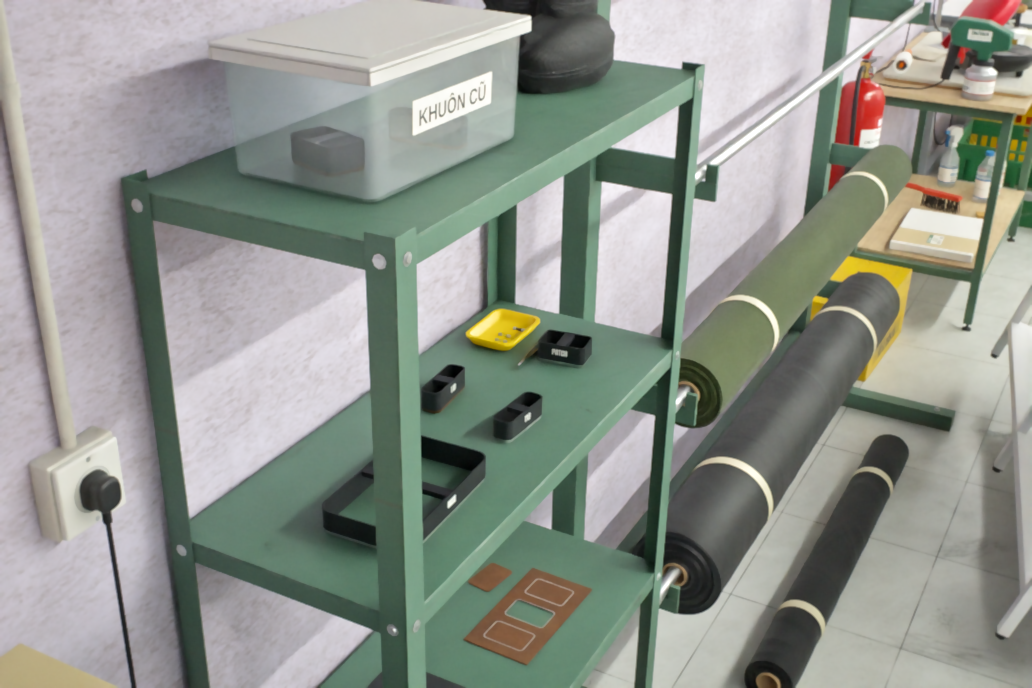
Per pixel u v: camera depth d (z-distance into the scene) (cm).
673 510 243.2
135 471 138.1
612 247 250.6
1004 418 371.5
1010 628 259.2
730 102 297.2
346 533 142.6
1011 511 326.1
